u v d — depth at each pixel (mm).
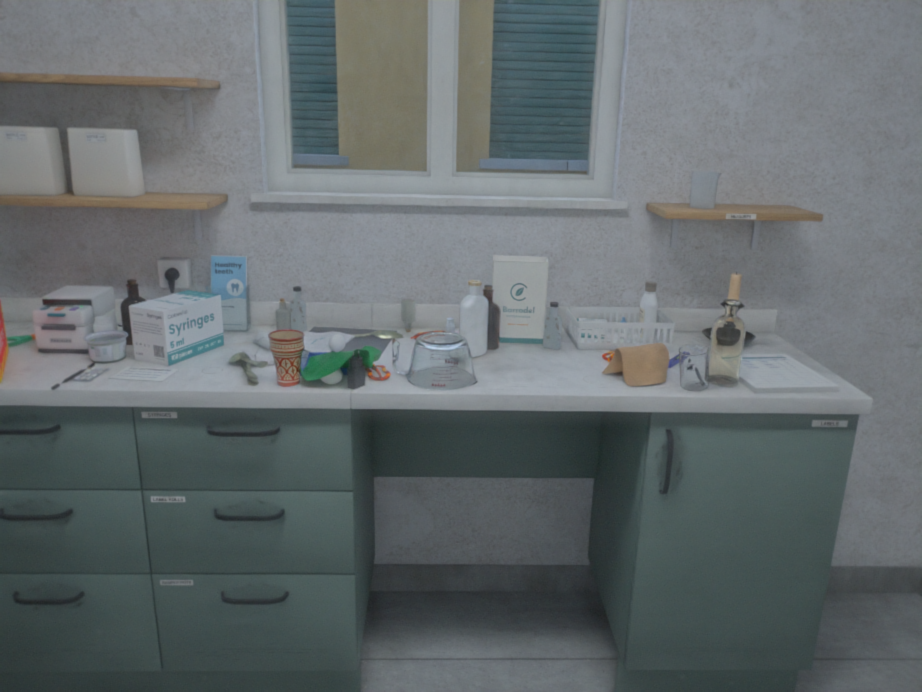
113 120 2041
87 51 1988
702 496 1824
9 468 1747
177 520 1800
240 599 1832
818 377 1831
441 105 2107
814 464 1808
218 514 1769
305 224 2139
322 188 2164
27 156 1925
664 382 1812
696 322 2243
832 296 2249
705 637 1945
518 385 1768
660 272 2211
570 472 2328
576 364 1928
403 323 2217
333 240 2154
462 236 2162
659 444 1780
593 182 2183
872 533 2494
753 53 2040
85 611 1866
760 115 2088
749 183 2143
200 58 2002
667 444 1779
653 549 1864
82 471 1755
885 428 2382
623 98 2066
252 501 1791
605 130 2141
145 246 2143
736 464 1801
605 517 2215
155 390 1684
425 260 2179
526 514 2434
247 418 1729
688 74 2051
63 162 2004
